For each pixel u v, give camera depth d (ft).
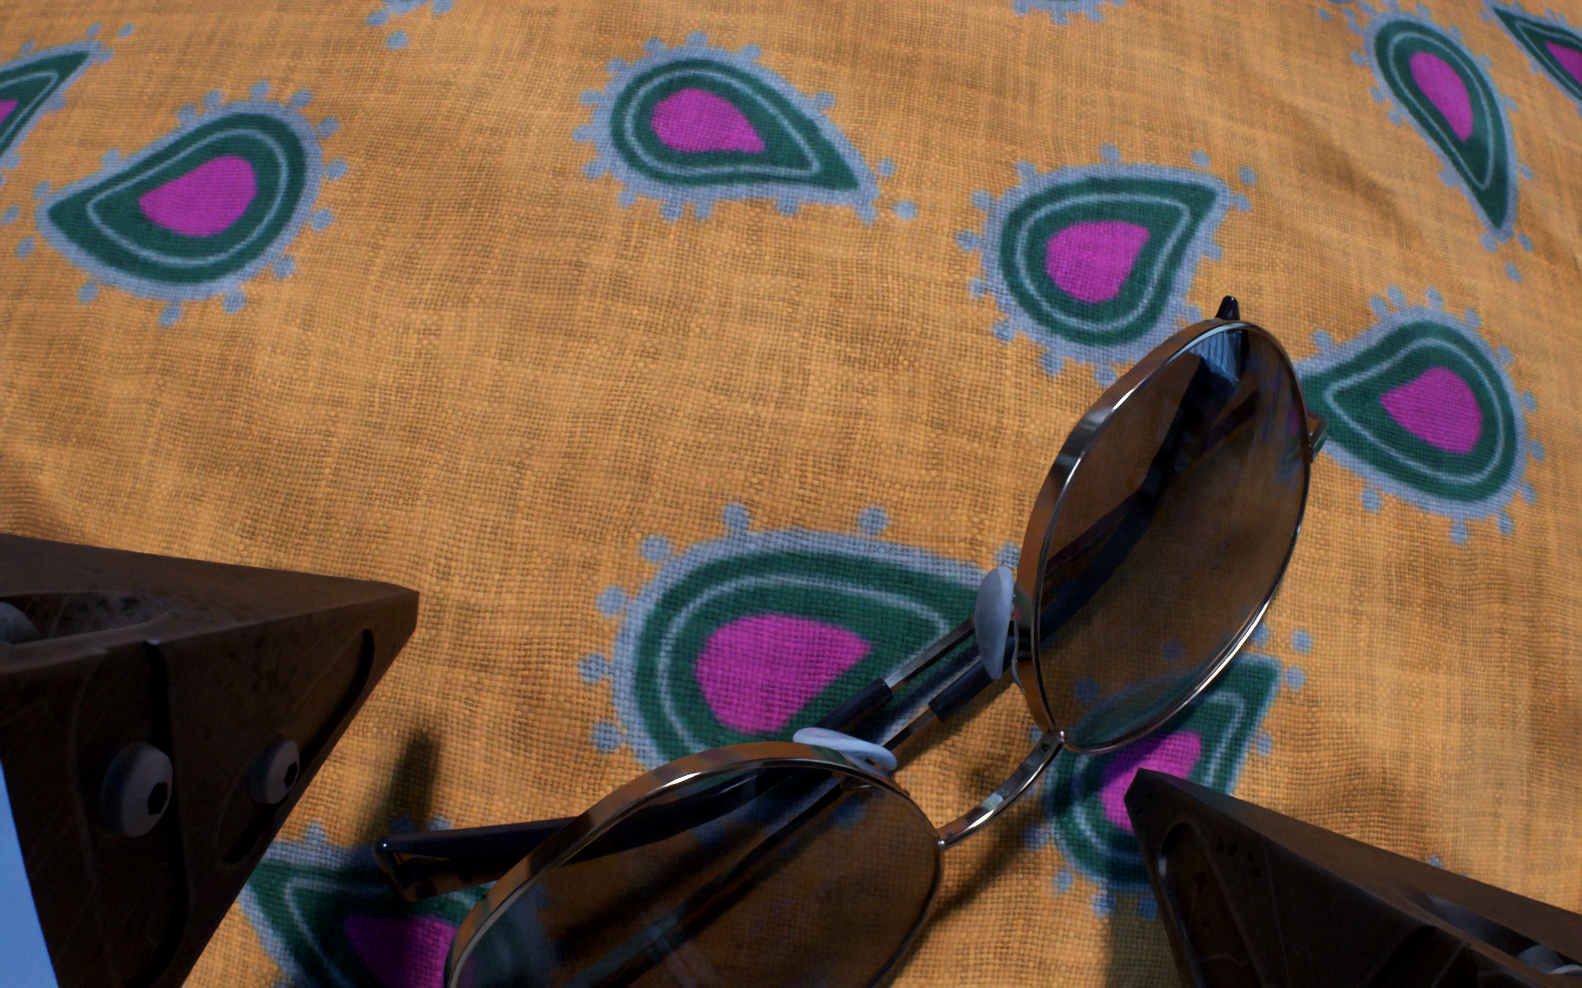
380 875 0.334
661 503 0.380
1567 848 0.375
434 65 0.424
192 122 0.407
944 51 0.450
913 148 0.432
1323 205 0.450
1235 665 0.383
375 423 0.377
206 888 0.185
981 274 0.418
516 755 0.350
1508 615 0.402
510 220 0.405
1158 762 0.370
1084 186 0.436
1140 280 0.425
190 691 0.166
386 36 0.427
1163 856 0.307
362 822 0.338
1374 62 0.485
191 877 0.177
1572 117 0.501
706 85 0.432
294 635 0.215
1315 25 0.486
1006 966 0.346
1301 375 0.421
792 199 0.419
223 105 0.411
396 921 0.330
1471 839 0.372
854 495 0.387
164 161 0.401
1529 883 0.369
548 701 0.357
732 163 0.422
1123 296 0.422
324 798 0.338
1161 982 0.348
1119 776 0.368
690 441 0.387
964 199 0.427
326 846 0.334
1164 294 0.425
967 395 0.402
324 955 0.323
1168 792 0.315
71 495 0.356
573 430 0.384
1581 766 0.386
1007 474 0.395
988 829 0.359
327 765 0.342
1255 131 0.457
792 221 0.416
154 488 0.361
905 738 0.353
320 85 0.417
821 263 0.412
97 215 0.391
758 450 0.388
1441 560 0.405
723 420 0.390
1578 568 0.413
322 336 0.385
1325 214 0.448
